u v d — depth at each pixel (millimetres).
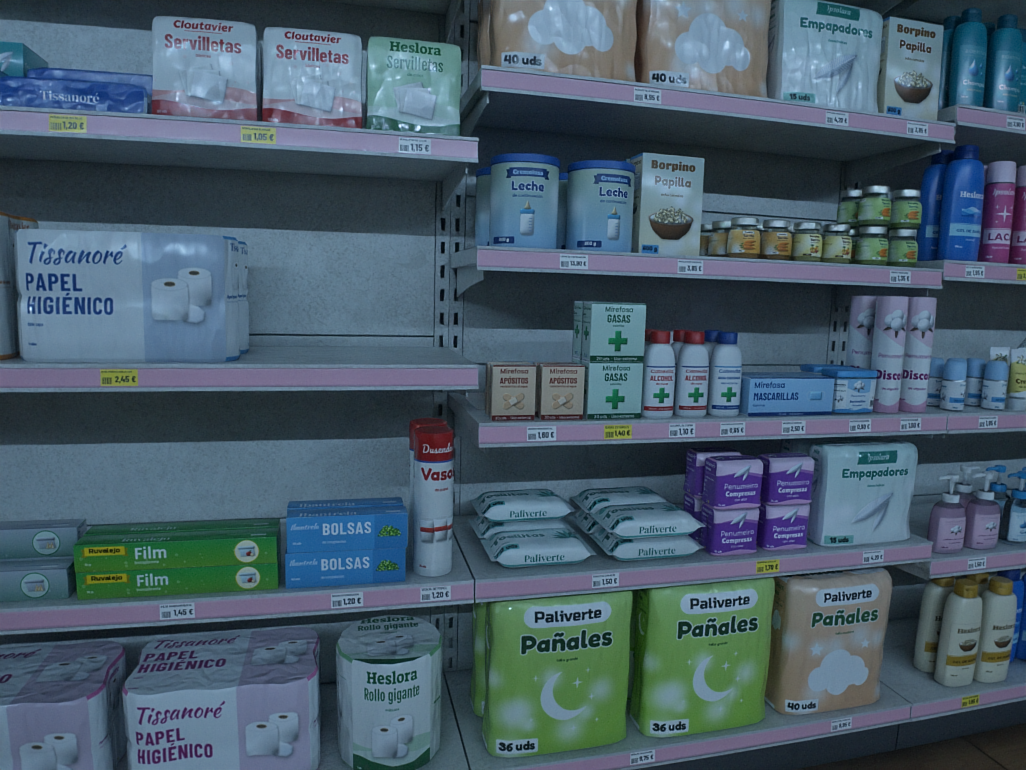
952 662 1560
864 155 1603
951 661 1560
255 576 1136
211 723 1159
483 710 1428
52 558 1114
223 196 1358
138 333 1056
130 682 1163
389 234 1446
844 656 1463
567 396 1228
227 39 1061
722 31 1266
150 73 1297
